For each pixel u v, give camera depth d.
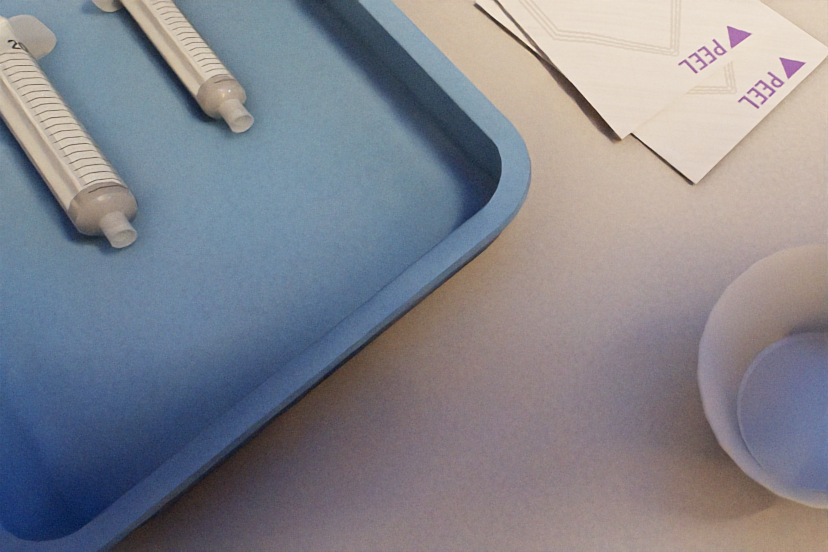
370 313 0.277
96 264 0.323
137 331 0.312
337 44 0.358
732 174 0.329
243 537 0.286
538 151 0.338
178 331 0.311
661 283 0.313
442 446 0.294
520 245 0.322
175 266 0.321
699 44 0.346
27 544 0.254
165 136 0.344
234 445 0.265
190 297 0.316
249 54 0.358
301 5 0.367
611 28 0.349
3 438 0.284
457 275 0.319
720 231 0.320
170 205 0.332
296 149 0.339
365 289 0.314
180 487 0.260
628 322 0.308
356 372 0.306
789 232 0.319
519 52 0.356
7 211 0.334
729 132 0.334
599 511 0.283
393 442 0.295
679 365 0.301
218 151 0.340
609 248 0.320
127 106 0.351
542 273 0.317
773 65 0.345
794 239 0.318
